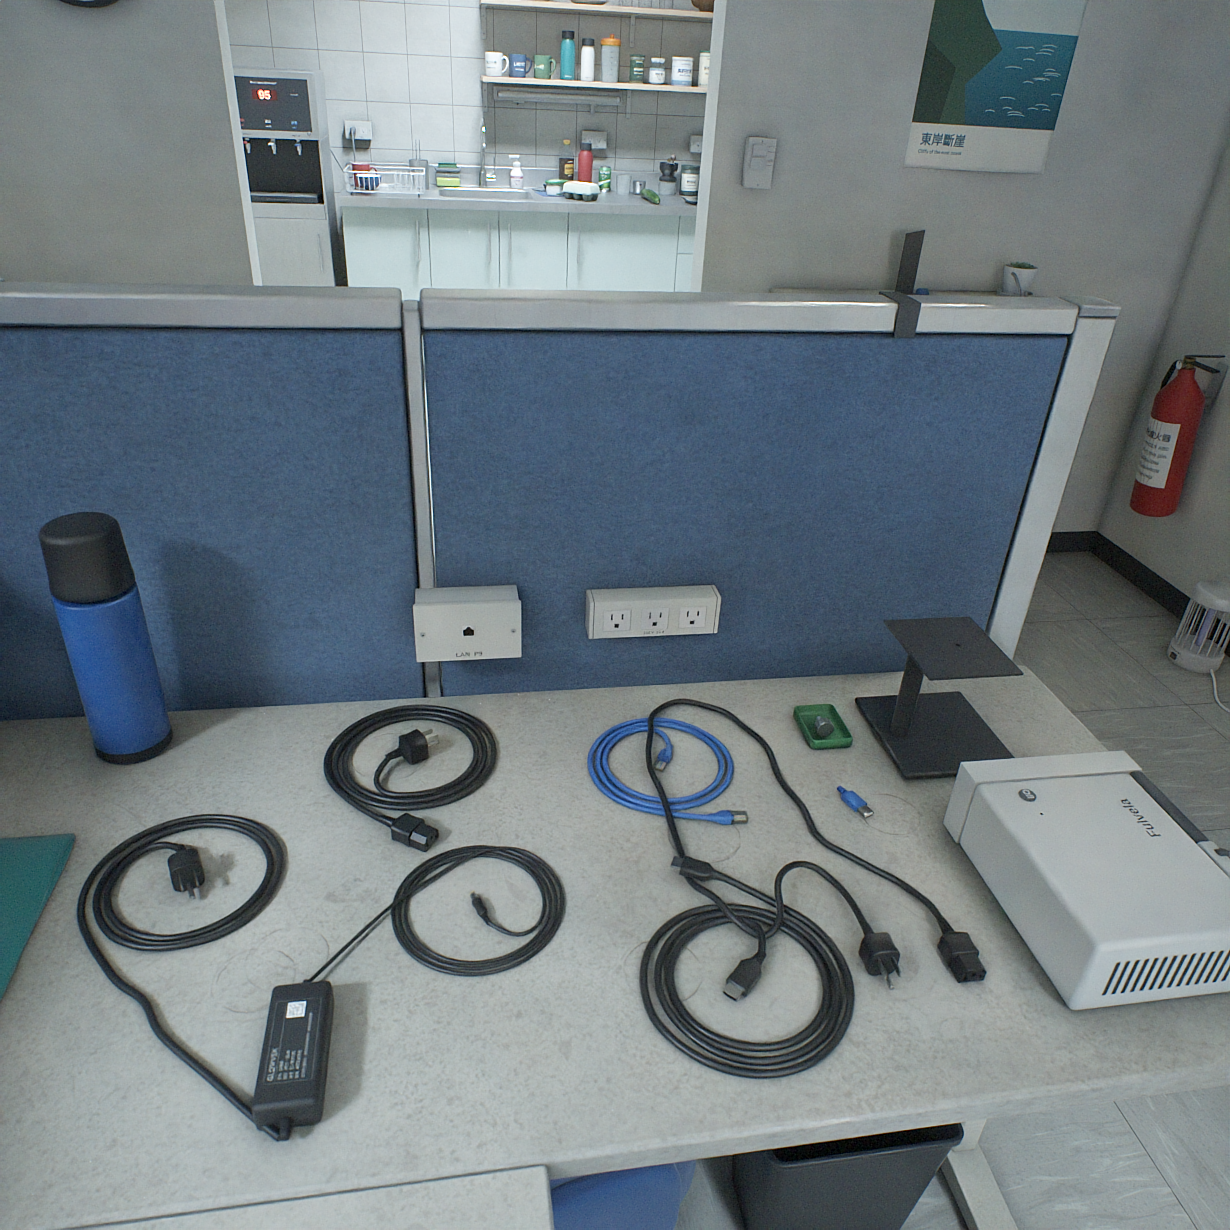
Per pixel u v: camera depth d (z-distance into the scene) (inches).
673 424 41.01
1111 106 101.91
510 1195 25.30
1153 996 31.14
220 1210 24.65
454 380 38.51
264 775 39.39
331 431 38.75
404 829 36.00
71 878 34.09
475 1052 28.89
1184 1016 31.23
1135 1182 55.68
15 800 37.41
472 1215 24.82
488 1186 25.48
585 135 182.84
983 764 36.91
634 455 41.45
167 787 38.48
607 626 44.11
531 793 39.20
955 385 42.26
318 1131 26.55
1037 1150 57.08
